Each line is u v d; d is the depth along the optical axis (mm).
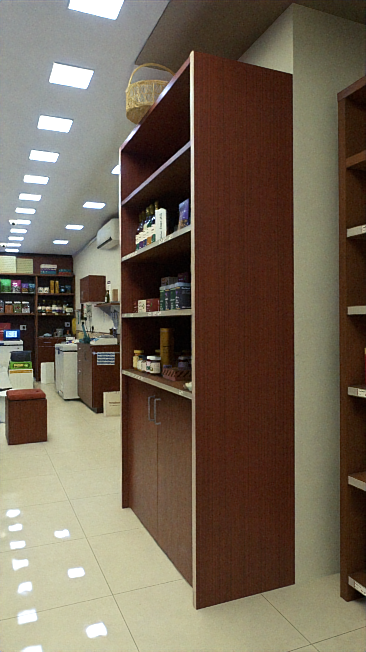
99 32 2407
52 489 3407
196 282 1974
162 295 2536
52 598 2058
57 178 4852
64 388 7204
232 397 2038
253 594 2076
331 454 2242
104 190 5304
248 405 2069
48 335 9793
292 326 2158
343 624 1871
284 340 2142
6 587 2144
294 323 2163
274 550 2119
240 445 2053
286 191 2148
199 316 1979
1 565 2339
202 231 1986
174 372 2427
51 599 2050
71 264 10403
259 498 2089
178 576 2233
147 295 3120
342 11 2227
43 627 1861
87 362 6493
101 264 7811
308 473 2191
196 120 1976
